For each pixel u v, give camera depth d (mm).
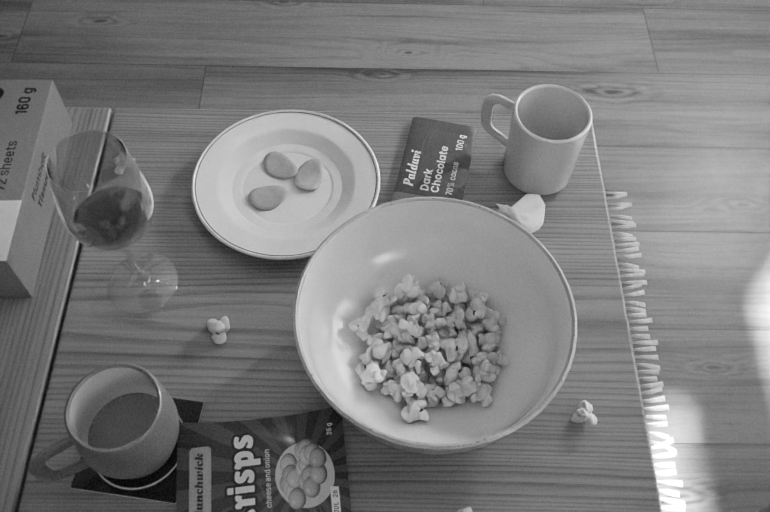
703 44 1694
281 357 795
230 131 923
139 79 1598
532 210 870
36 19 1681
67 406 664
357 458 742
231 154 909
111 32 1667
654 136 1554
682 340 1320
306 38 1672
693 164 1519
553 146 832
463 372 751
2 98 871
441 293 802
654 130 1562
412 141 933
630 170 1507
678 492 1185
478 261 814
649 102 1601
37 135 845
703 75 1645
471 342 765
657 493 733
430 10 1728
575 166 933
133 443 649
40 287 829
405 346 776
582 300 838
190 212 885
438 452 671
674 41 1696
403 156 923
